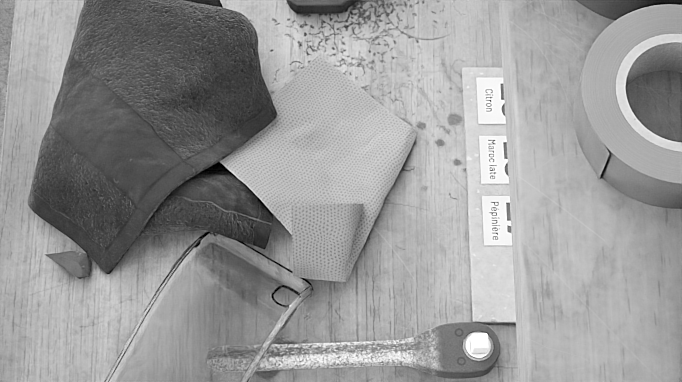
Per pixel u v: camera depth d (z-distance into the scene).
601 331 0.495
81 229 1.054
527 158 0.518
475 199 1.074
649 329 0.496
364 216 1.063
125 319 1.041
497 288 1.050
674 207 0.511
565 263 0.504
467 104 1.101
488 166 1.083
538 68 0.530
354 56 1.119
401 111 1.103
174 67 1.069
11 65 1.112
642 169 0.496
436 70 1.116
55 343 1.034
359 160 1.081
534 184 0.514
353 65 1.115
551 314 0.497
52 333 1.036
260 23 1.127
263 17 1.129
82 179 1.047
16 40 1.119
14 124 1.094
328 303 1.048
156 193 1.032
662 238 0.508
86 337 1.036
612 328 0.496
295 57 1.118
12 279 1.050
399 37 1.125
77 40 1.089
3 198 1.072
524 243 0.506
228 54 1.076
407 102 1.106
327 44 1.121
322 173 1.079
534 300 0.499
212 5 1.121
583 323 0.496
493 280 1.052
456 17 1.132
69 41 1.119
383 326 1.043
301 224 1.036
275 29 1.126
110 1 1.092
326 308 1.047
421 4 1.136
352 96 1.104
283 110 1.095
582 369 0.490
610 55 0.511
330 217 1.036
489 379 1.030
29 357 1.030
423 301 1.050
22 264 1.054
